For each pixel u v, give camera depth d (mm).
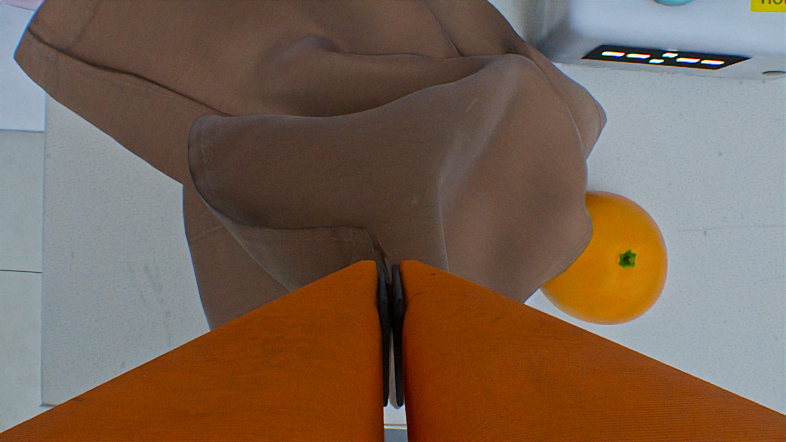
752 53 185
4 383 1135
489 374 52
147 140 223
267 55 222
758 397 246
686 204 239
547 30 203
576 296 197
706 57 193
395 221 124
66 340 234
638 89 235
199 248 222
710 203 239
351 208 123
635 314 198
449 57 214
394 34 209
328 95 208
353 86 204
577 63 219
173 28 214
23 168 1106
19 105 710
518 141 188
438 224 131
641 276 190
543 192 188
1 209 1110
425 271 93
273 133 132
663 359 244
